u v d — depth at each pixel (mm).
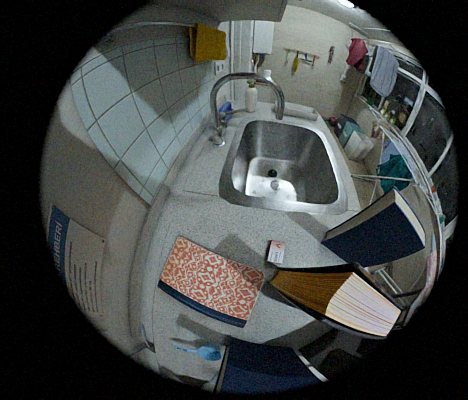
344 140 1944
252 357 84
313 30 901
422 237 60
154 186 297
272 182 687
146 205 276
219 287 207
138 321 112
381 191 1343
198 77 371
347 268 71
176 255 236
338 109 2258
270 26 858
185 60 253
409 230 82
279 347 128
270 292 229
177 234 295
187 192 365
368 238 163
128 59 80
